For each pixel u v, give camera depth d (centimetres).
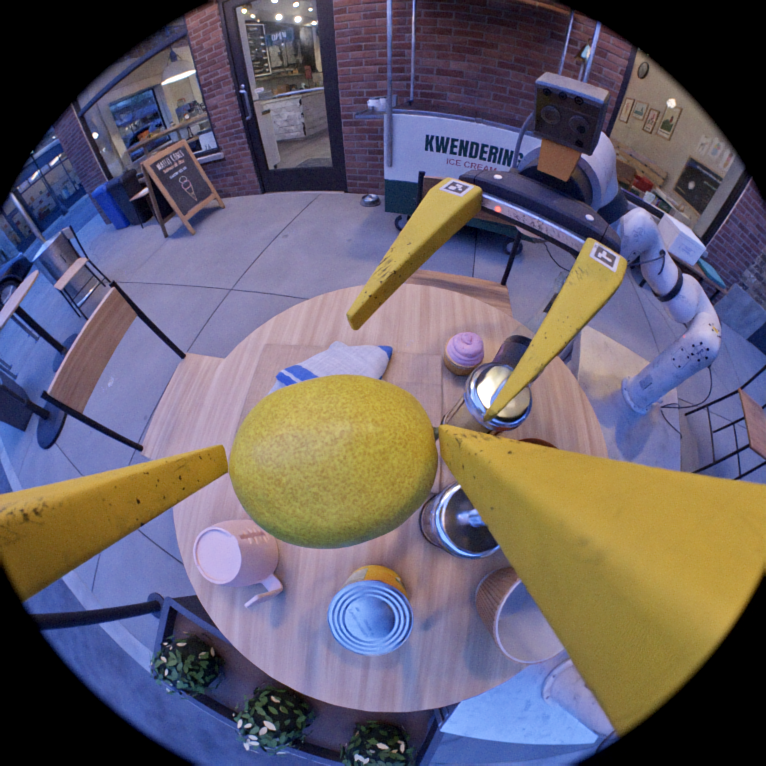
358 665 22.8
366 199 213.4
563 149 11.2
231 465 9.4
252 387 40.6
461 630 24.9
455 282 92.4
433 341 44.9
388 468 8.7
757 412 63.3
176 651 33.8
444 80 116.7
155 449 63.3
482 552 19.1
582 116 8.1
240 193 239.1
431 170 133.1
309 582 28.1
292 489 8.1
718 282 119.1
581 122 8.5
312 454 8.2
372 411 9.3
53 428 104.6
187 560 28.0
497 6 54.4
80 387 42.4
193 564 27.9
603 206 18.3
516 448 5.6
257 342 45.3
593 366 63.6
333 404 9.2
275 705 31.8
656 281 38.7
